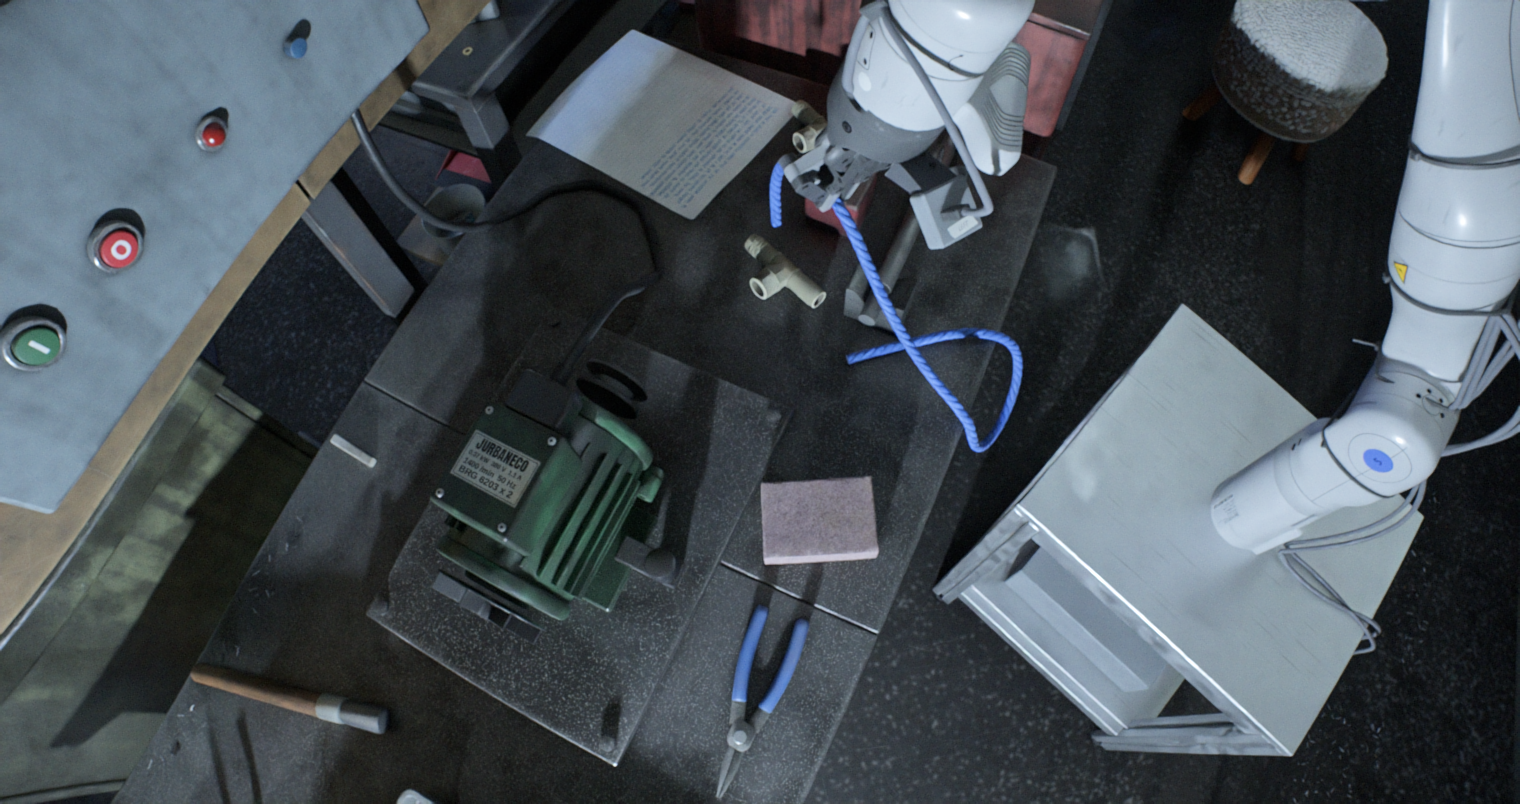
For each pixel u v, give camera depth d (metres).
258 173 0.434
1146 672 1.085
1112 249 1.698
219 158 0.401
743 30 0.939
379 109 0.631
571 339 0.753
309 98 0.448
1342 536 0.741
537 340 0.754
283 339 1.640
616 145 0.870
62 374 0.352
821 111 0.887
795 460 0.711
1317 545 0.813
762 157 0.858
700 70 0.919
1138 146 1.830
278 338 1.642
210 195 0.405
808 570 0.670
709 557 0.664
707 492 0.688
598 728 0.605
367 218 1.385
